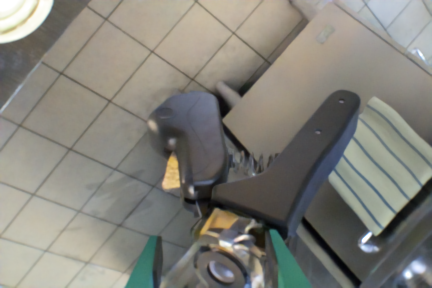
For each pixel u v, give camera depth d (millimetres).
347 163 1477
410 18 2386
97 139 1821
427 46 2568
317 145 346
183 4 1727
